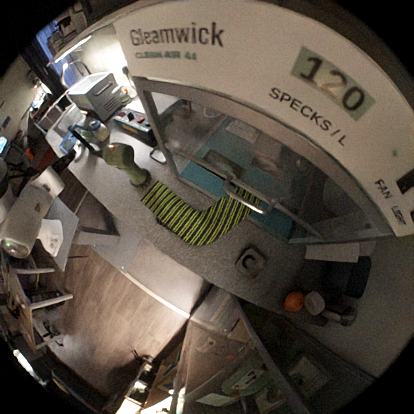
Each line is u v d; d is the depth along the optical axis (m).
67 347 0.724
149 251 1.206
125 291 1.100
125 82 0.579
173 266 1.180
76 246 1.177
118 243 1.197
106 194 0.433
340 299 0.349
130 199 0.430
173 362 0.838
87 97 0.344
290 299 0.326
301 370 0.190
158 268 1.172
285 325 0.515
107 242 1.033
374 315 0.147
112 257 1.162
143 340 0.965
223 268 0.386
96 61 0.419
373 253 0.299
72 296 1.000
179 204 0.419
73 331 0.863
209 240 0.399
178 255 0.393
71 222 0.550
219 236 0.405
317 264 0.385
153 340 0.975
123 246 1.193
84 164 0.465
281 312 0.348
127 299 1.080
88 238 0.789
